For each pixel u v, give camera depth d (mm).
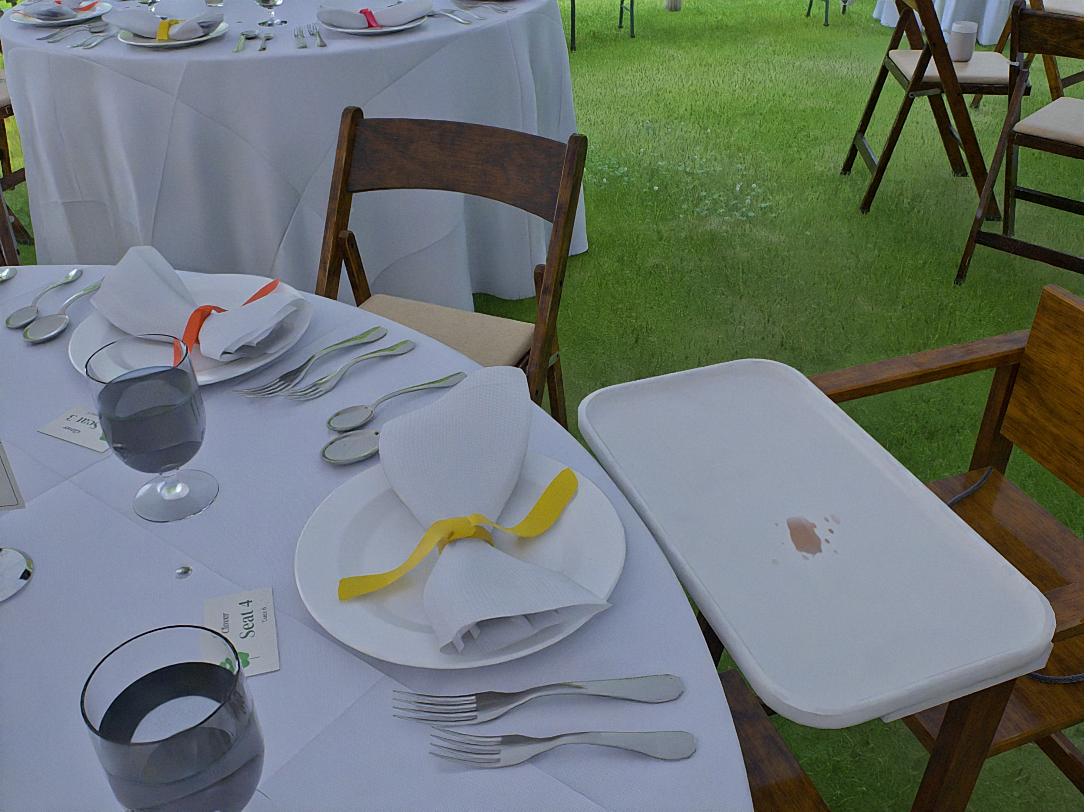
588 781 585
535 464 818
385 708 632
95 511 804
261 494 821
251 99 2150
